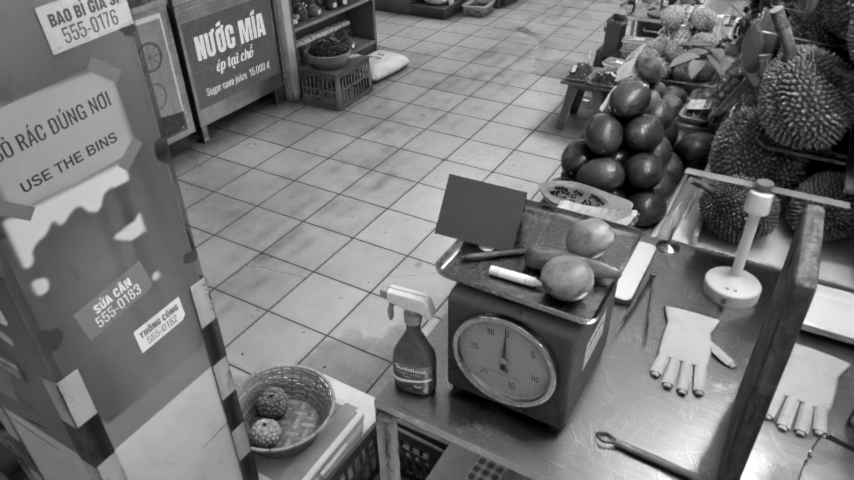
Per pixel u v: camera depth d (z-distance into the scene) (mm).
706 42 2279
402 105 4364
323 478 1793
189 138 4000
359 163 3695
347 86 4322
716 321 1368
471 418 1176
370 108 4333
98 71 912
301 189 3464
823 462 1088
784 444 1119
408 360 1179
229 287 2786
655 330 1357
